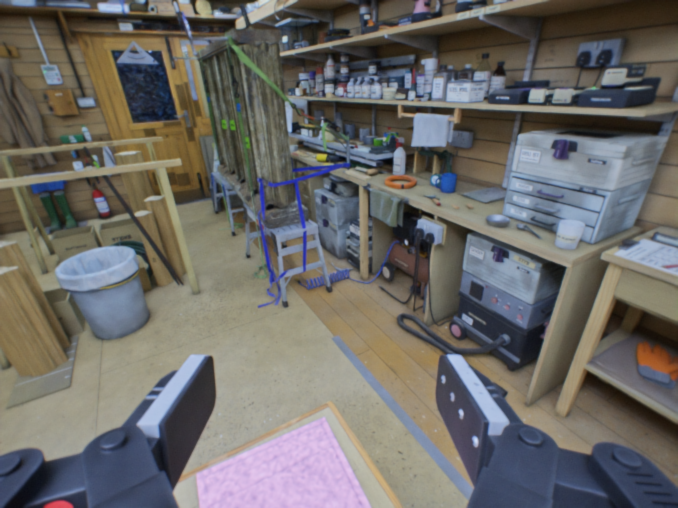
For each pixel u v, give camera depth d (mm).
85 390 1762
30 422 1607
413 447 1425
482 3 1560
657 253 1156
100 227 3151
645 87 1136
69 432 1551
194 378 106
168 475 91
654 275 1078
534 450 80
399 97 2009
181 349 2006
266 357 1921
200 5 3598
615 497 72
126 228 3176
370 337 2037
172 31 3770
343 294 2456
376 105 2715
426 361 1850
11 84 3295
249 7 3370
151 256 2525
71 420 1607
